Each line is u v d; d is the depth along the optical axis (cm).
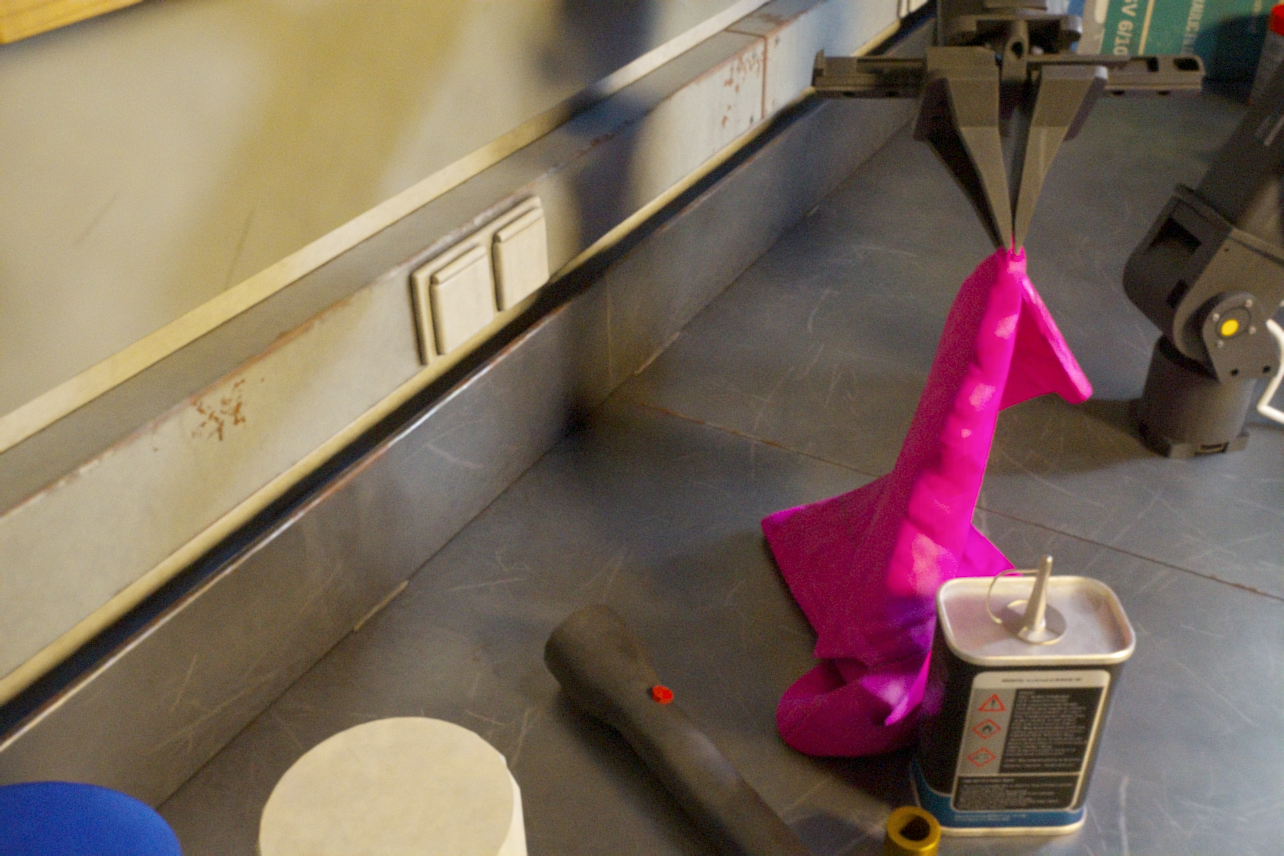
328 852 29.1
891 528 56.7
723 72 86.9
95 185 46.8
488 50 65.5
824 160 107.2
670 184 84.5
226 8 49.9
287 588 59.8
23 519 46.2
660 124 80.9
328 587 62.6
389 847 29.2
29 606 47.6
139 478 50.6
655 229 93.2
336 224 58.9
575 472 76.7
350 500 62.2
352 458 68.9
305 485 66.0
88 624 55.6
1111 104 128.2
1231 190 69.2
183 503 53.1
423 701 61.3
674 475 76.4
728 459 77.7
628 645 58.7
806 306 93.7
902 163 116.1
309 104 55.3
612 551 70.5
